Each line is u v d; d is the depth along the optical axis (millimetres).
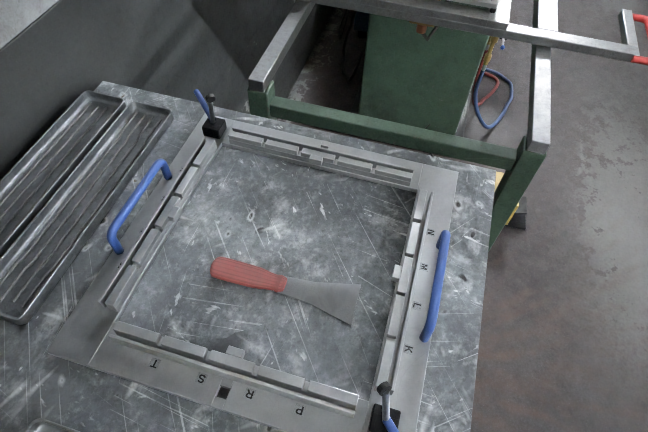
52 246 637
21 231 642
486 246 662
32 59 727
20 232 641
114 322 572
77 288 606
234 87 1517
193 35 1183
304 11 962
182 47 1147
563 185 1870
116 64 923
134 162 710
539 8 956
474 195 717
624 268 1649
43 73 755
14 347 558
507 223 1724
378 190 717
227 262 614
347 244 657
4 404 520
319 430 506
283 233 665
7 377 537
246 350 564
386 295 612
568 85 2248
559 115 2118
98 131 747
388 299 609
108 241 603
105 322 571
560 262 1656
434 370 556
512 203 883
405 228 676
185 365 543
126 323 551
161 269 625
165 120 767
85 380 537
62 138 758
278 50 880
